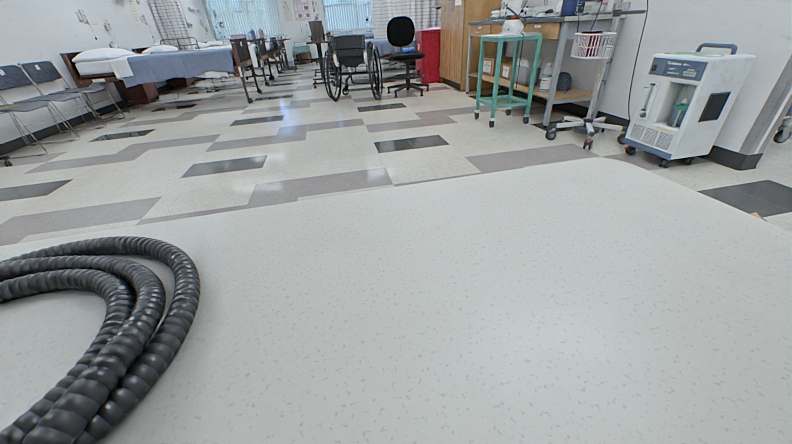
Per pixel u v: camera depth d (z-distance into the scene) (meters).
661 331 0.144
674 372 0.127
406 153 2.487
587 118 2.452
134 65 4.196
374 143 2.747
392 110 3.774
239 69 4.465
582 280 0.174
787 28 1.601
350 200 0.272
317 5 9.813
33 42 3.722
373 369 0.136
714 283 0.166
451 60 4.643
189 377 0.138
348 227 0.235
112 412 0.117
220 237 0.234
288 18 9.846
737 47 1.819
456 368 0.135
